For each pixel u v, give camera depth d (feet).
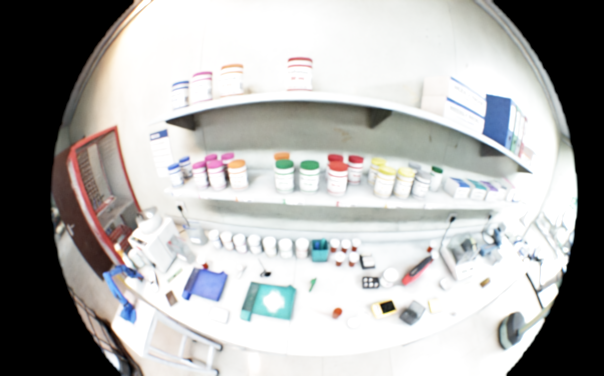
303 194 1.820
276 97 1.231
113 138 1.840
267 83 1.784
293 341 1.503
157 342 1.865
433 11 0.844
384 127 2.049
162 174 2.442
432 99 1.466
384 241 3.104
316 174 1.713
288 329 1.652
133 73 1.182
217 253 2.643
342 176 1.692
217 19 1.118
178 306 1.532
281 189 1.780
